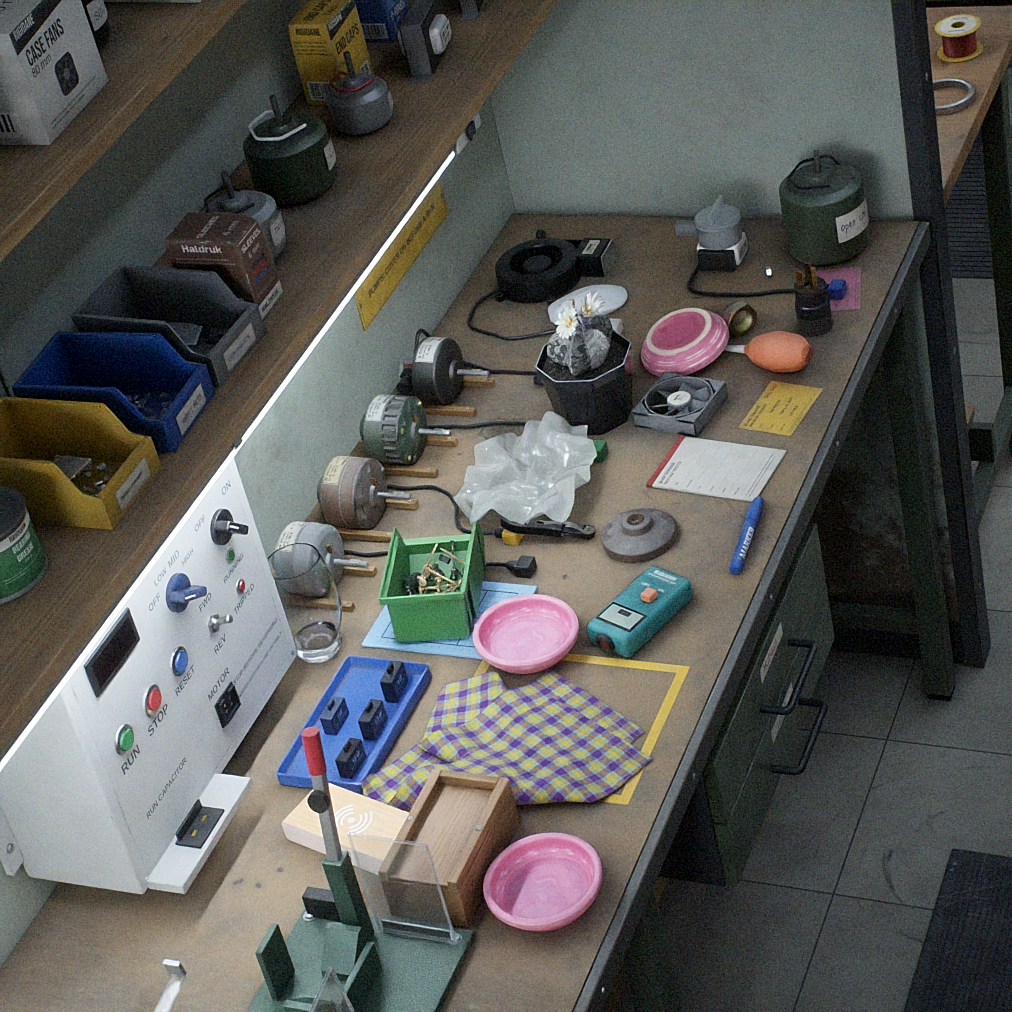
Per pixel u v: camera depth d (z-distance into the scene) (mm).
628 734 2575
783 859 3556
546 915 2378
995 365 4460
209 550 2531
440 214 3340
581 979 2314
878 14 3158
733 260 3292
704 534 2836
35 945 2511
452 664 2737
